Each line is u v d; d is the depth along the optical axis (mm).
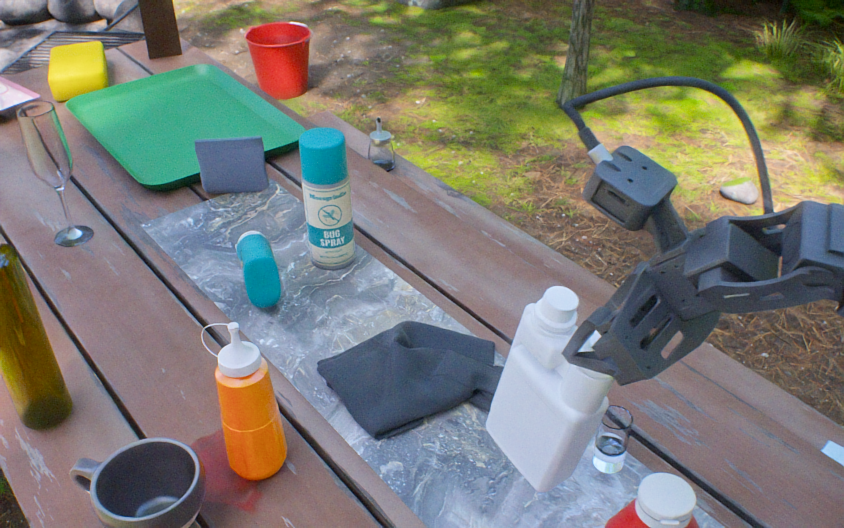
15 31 4136
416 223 1302
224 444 934
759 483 886
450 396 960
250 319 1112
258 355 815
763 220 525
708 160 2992
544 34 4021
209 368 1036
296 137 1529
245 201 1358
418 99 3438
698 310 556
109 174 1433
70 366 1041
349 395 973
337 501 871
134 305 1140
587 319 585
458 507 863
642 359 537
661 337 553
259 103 1627
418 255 1231
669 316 590
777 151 3049
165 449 848
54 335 1090
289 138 1534
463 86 3537
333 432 948
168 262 1221
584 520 849
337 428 952
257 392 821
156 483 861
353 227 1313
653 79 553
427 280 1191
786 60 3737
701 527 841
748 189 2730
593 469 902
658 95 3442
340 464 910
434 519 851
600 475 896
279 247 1250
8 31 4138
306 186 1127
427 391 960
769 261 527
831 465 905
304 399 991
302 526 846
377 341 1069
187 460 842
